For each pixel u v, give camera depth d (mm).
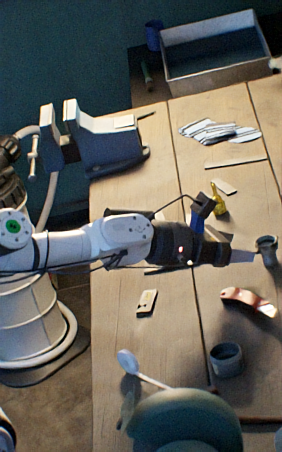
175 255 2378
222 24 4057
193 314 2441
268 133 3056
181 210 2819
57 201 4607
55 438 3614
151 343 2388
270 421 2092
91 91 4400
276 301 2412
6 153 3756
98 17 4268
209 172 2949
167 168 3019
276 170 2879
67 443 3580
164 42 4077
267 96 3247
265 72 3686
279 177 2846
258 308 2360
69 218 4785
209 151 3046
